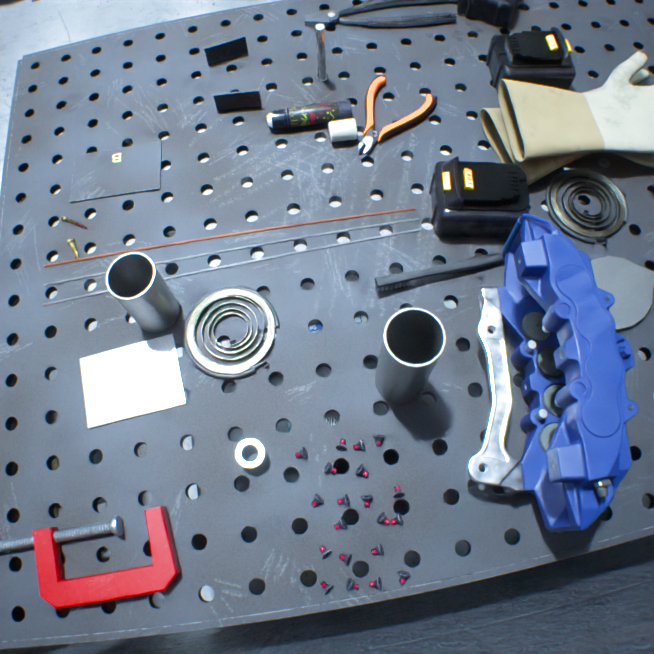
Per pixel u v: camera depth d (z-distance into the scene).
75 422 0.575
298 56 0.756
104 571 0.518
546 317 0.471
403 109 0.706
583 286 0.456
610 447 0.408
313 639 0.594
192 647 0.658
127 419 0.574
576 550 0.508
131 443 0.565
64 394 0.586
